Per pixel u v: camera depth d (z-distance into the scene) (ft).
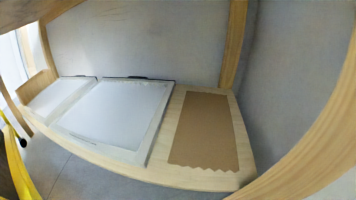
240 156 0.804
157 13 1.386
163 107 1.142
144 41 1.648
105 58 1.896
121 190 1.150
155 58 1.790
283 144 0.705
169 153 0.845
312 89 0.476
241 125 1.067
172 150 0.862
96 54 1.865
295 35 0.587
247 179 0.649
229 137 0.954
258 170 0.959
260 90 1.195
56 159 1.257
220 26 1.374
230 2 1.084
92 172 1.268
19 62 2.605
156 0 1.277
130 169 0.720
